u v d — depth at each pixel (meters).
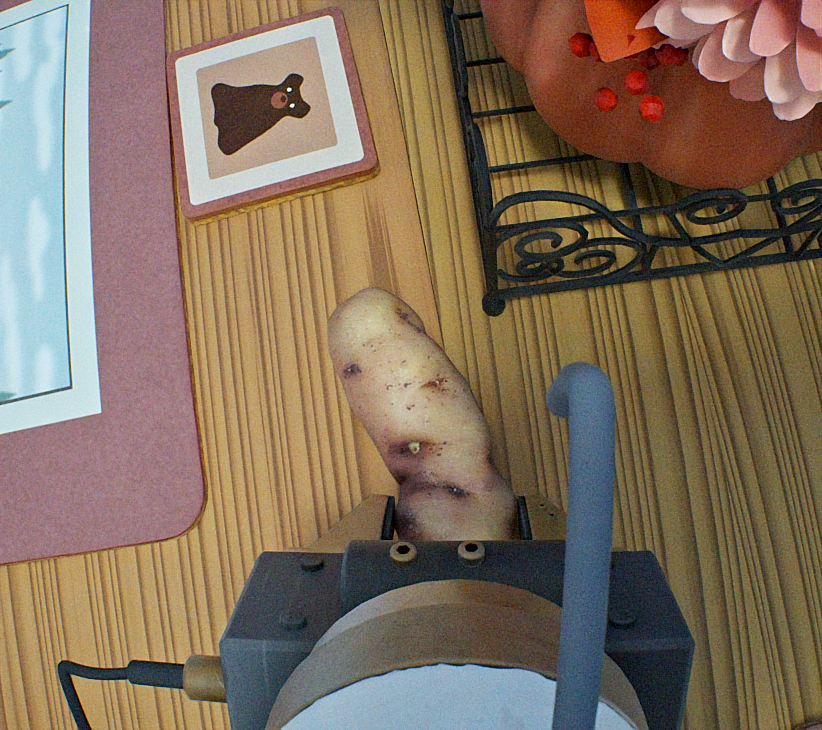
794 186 0.245
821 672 0.277
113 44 0.374
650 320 0.318
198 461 0.317
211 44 0.363
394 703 0.125
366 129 0.342
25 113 0.370
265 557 0.217
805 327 0.311
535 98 0.276
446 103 0.352
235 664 0.179
